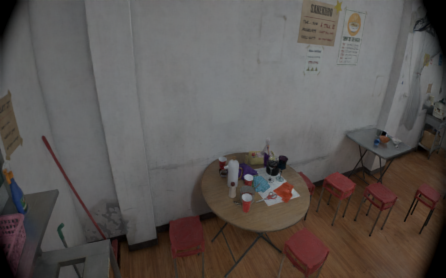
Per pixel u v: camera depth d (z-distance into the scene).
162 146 2.007
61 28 1.364
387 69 2.823
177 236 1.771
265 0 1.834
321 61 2.319
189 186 2.300
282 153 2.634
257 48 1.984
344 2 2.135
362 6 2.243
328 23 2.160
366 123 3.085
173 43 1.700
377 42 2.546
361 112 2.937
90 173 1.842
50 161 1.505
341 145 3.036
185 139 2.068
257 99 2.198
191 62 1.811
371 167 3.375
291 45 2.103
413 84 3.262
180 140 2.052
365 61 2.586
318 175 3.091
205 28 1.746
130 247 2.126
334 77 2.483
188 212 2.435
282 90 2.272
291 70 2.217
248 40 1.922
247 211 1.593
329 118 2.717
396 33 2.630
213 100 2.020
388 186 3.174
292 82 2.281
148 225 2.111
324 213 2.700
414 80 3.234
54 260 1.089
